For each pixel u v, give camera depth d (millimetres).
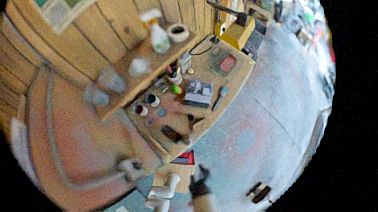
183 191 503
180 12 668
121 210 359
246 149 952
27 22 123
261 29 1458
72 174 104
